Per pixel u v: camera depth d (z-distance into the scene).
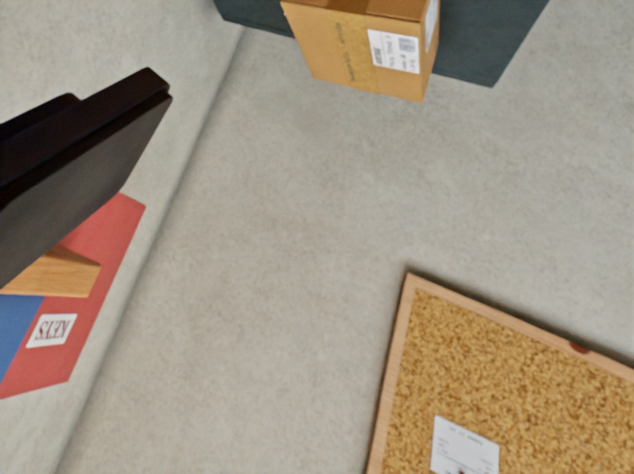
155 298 1.066
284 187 1.114
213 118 1.219
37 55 0.635
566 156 1.039
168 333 1.033
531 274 0.964
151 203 1.053
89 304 0.748
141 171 0.974
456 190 1.047
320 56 0.787
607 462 0.834
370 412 0.920
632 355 0.895
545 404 0.871
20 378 0.640
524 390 0.882
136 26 0.827
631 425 0.847
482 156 1.067
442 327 0.936
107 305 0.989
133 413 0.988
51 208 0.076
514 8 0.694
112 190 0.100
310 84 1.210
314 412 0.934
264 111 1.202
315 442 0.917
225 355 0.997
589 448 0.843
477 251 0.994
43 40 0.638
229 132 1.195
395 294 0.987
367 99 1.167
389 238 1.031
